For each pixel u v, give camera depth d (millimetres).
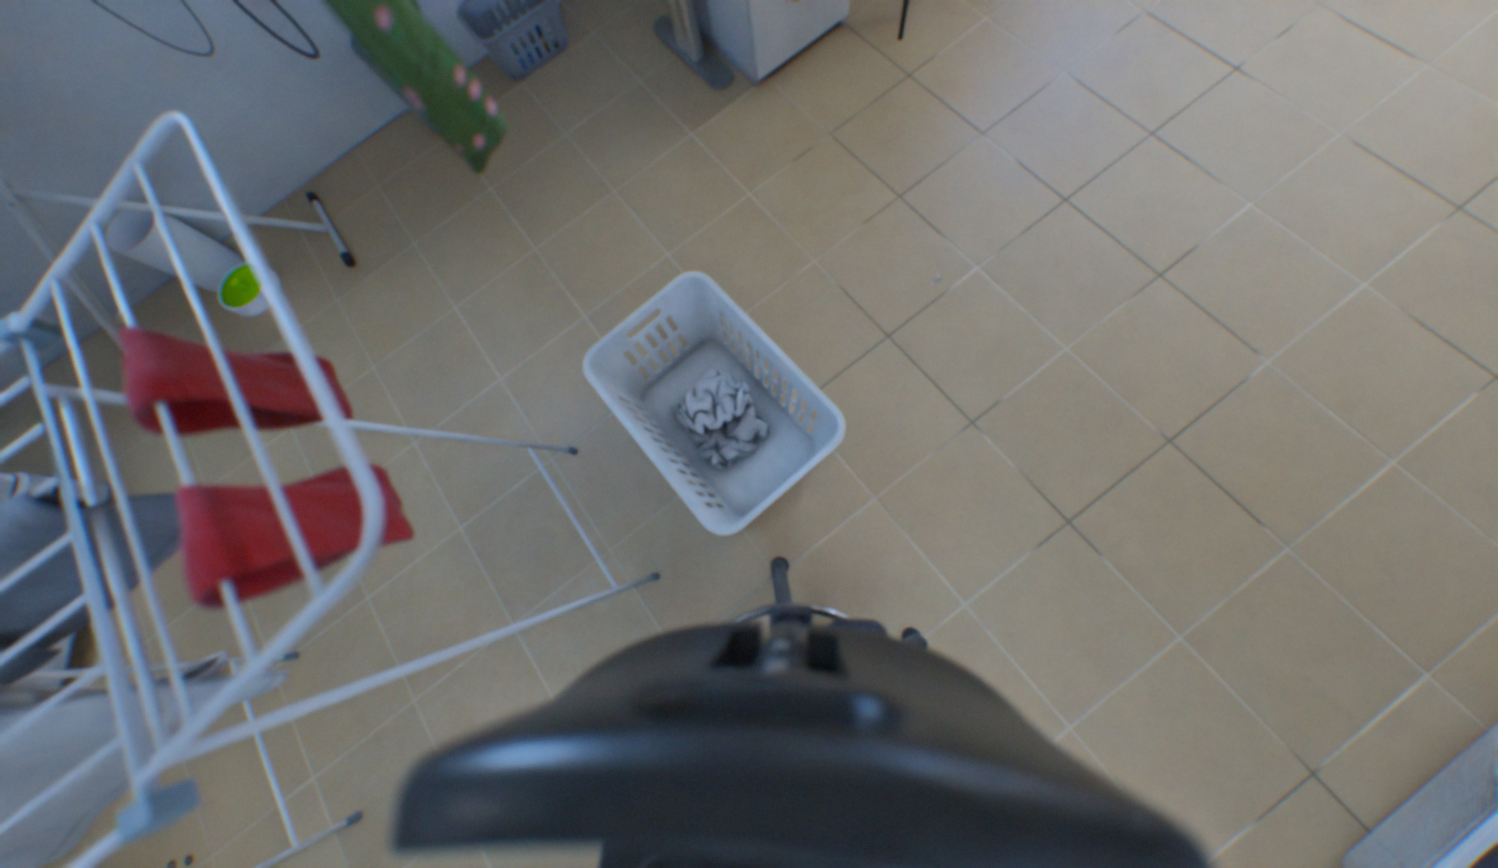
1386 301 1162
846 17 1600
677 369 1371
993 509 1171
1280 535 1076
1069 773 175
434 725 1229
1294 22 1373
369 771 1224
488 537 1332
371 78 1647
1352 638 1014
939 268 1341
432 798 189
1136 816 162
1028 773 165
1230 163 1299
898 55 1534
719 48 1619
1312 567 1053
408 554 1352
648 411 1339
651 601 1229
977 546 1156
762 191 1481
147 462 1553
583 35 1747
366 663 1293
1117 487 1145
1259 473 1111
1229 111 1335
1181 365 1191
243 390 445
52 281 461
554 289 1499
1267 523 1085
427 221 1636
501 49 1605
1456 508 1043
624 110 1635
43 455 1619
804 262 1403
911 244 1370
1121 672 1055
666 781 167
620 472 1325
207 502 359
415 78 392
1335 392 1130
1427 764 949
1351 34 1341
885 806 156
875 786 158
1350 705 987
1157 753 1012
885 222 1398
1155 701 1034
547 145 1645
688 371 1365
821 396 1017
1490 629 986
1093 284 1270
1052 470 1174
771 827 159
